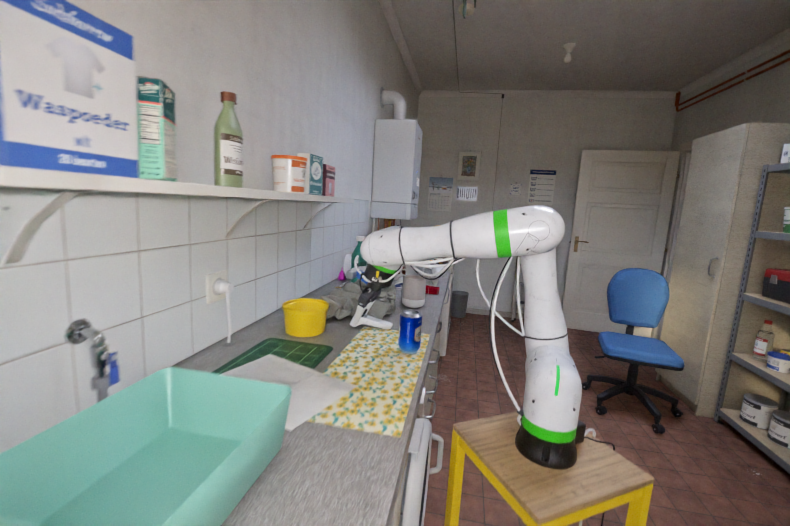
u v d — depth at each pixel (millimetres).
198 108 928
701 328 2521
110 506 491
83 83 515
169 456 592
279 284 1413
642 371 3225
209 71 955
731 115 3139
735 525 1617
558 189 4347
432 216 4676
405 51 3306
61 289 637
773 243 2307
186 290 933
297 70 1422
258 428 517
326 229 1847
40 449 469
